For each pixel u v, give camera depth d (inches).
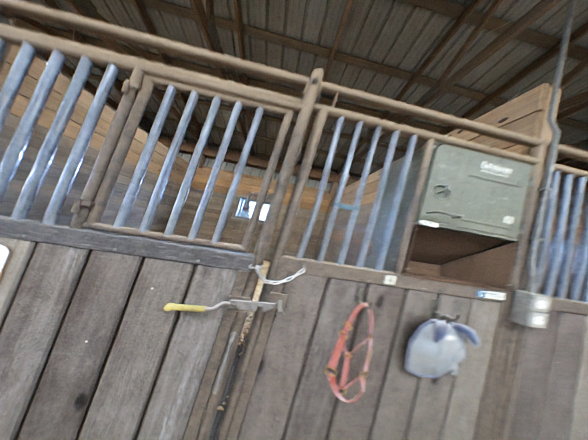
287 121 25.05
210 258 22.68
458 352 26.95
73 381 20.58
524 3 63.74
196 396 22.03
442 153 30.10
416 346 25.62
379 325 27.59
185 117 23.57
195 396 22.01
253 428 24.79
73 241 20.99
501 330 29.86
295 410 25.69
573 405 31.21
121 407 21.07
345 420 26.32
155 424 21.35
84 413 20.80
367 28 76.00
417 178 30.41
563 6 63.39
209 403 21.99
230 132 24.22
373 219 28.47
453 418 28.41
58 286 20.84
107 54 24.68
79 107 67.32
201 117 138.62
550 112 33.85
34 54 22.44
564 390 31.06
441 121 31.14
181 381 21.90
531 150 33.92
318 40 82.61
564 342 31.50
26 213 21.45
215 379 22.35
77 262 21.17
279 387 25.44
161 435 21.39
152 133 22.96
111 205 92.08
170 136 165.45
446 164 30.09
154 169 112.98
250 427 24.75
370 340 25.13
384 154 149.52
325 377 26.36
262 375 25.25
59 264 20.97
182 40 90.05
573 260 106.82
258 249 23.56
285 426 25.78
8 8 24.12
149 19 82.10
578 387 31.34
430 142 30.34
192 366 22.12
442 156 30.07
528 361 30.35
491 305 30.14
